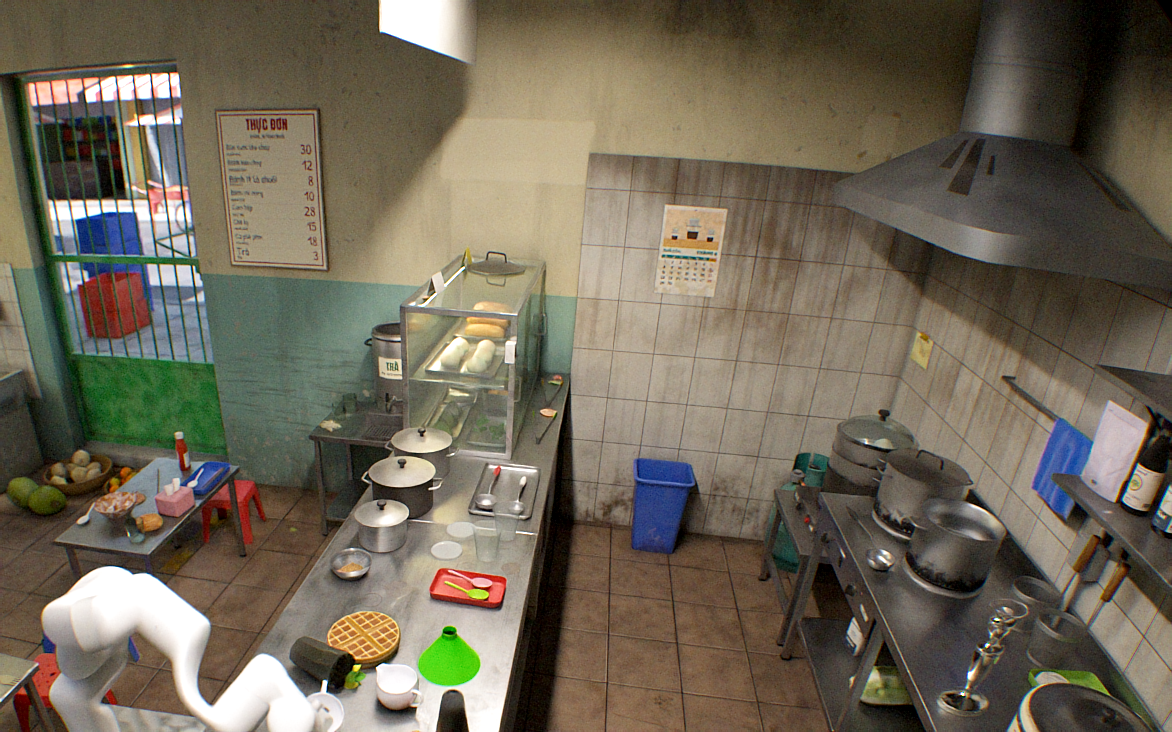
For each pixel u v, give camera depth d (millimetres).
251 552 3512
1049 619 1918
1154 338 1588
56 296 3903
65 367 4105
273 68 3077
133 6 3026
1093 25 1786
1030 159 1721
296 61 3049
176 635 1076
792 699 2715
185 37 3063
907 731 2279
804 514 2956
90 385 4164
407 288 3457
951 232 1629
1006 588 2058
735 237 3089
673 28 2757
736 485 3638
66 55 3172
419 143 3136
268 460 4065
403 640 1709
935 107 2707
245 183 3330
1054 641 1682
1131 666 1565
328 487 4082
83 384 4170
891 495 2315
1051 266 1497
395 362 3317
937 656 1781
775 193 2975
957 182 1772
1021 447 2191
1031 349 2170
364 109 3104
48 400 4139
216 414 4107
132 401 4165
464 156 3131
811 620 2817
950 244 1633
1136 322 1662
